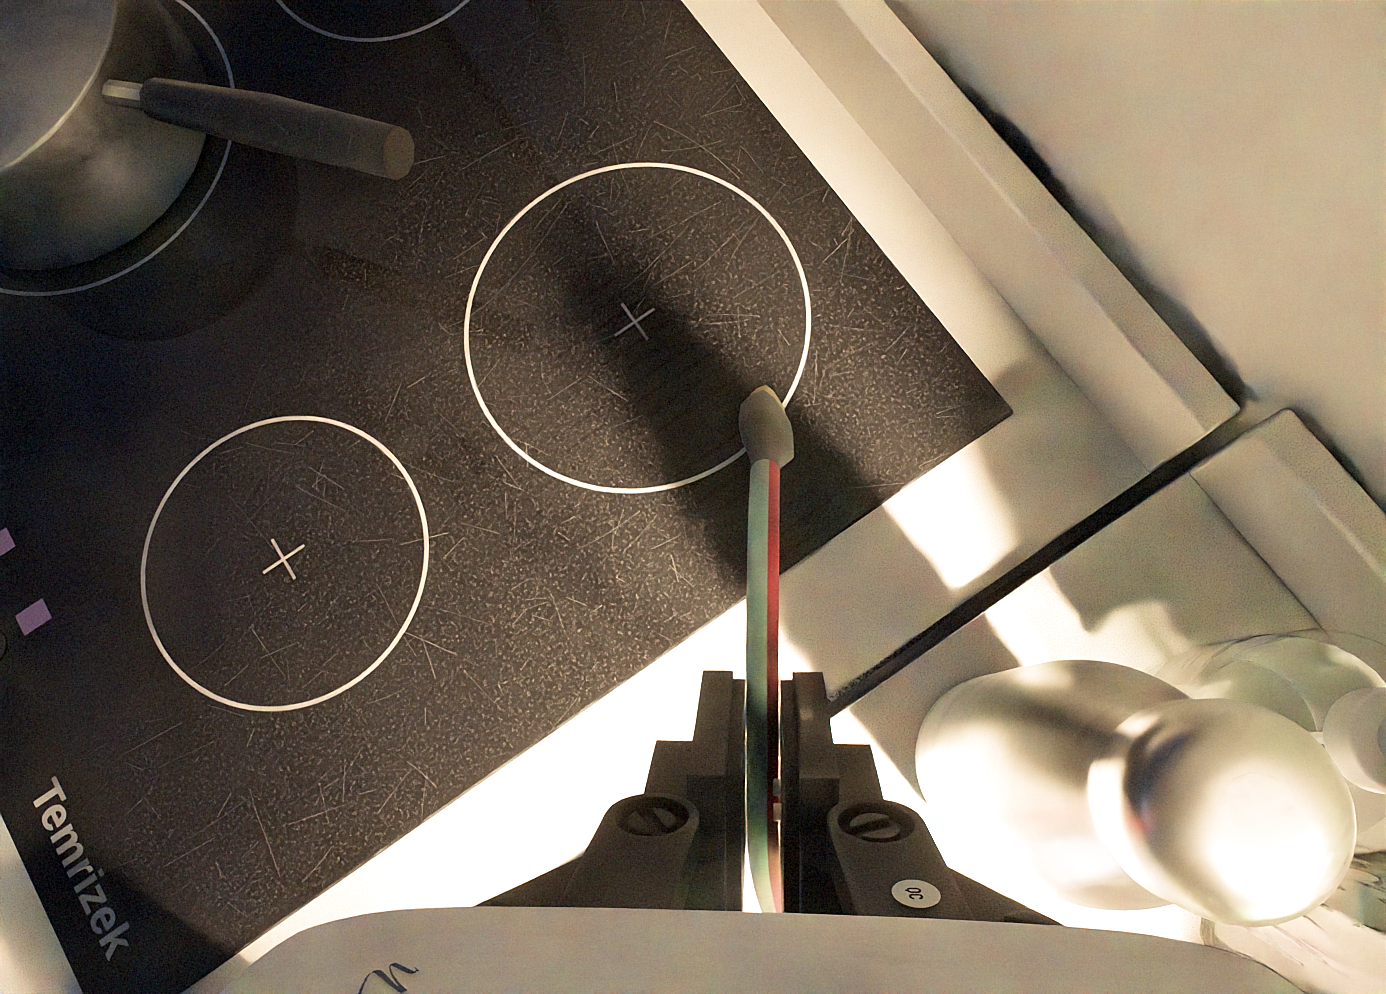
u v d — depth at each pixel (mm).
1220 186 368
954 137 462
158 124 533
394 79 573
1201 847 196
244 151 572
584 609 499
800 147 545
